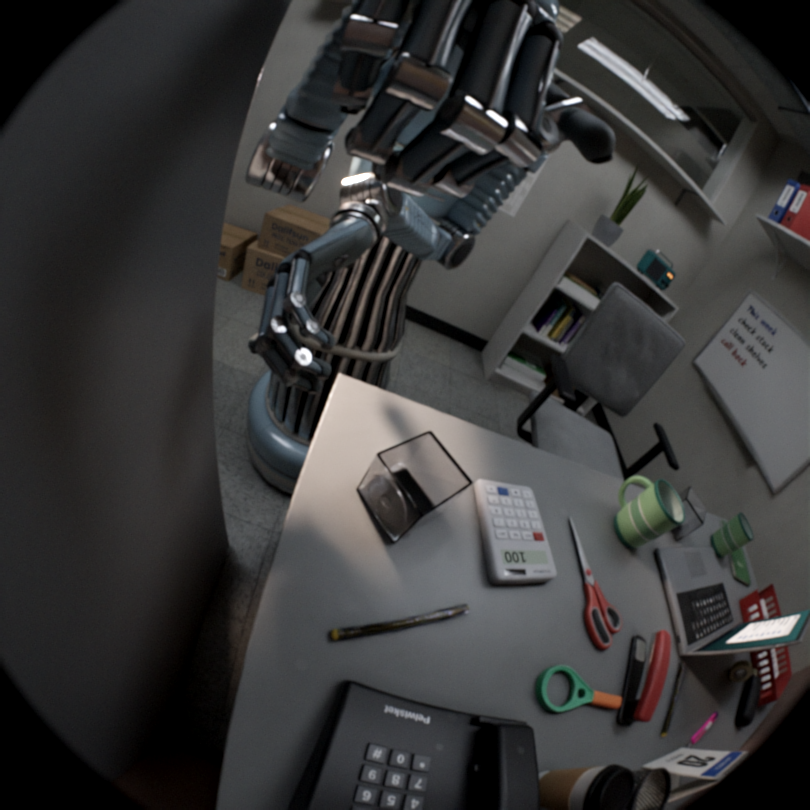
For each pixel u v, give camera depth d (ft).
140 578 0.969
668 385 5.797
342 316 2.369
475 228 2.037
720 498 3.858
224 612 2.382
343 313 2.360
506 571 1.154
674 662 1.094
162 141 0.441
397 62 0.230
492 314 6.866
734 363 4.228
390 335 2.567
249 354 4.657
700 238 4.891
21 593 0.290
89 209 0.353
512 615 1.092
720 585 1.604
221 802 0.318
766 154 3.032
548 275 5.500
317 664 0.754
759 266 3.787
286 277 0.944
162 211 0.578
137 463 0.860
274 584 0.875
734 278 4.425
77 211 0.326
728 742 0.635
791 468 2.681
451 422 1.714
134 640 0.891
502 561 1.184
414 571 1.094
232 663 2.086
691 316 5.514
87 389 0.535
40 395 0.378
